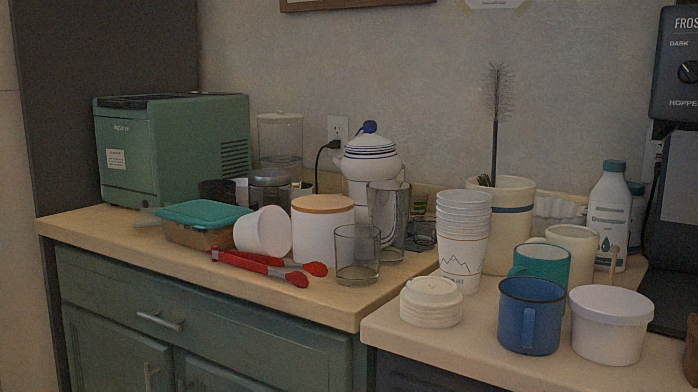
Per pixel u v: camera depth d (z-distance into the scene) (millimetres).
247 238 1087
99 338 1405
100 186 1558
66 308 1452
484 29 1318
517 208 1000
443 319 834
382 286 998
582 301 746
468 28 1339
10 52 1369
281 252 1107
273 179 1351
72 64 1448
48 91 1408
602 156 1228
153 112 1345
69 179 1482
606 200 1023
